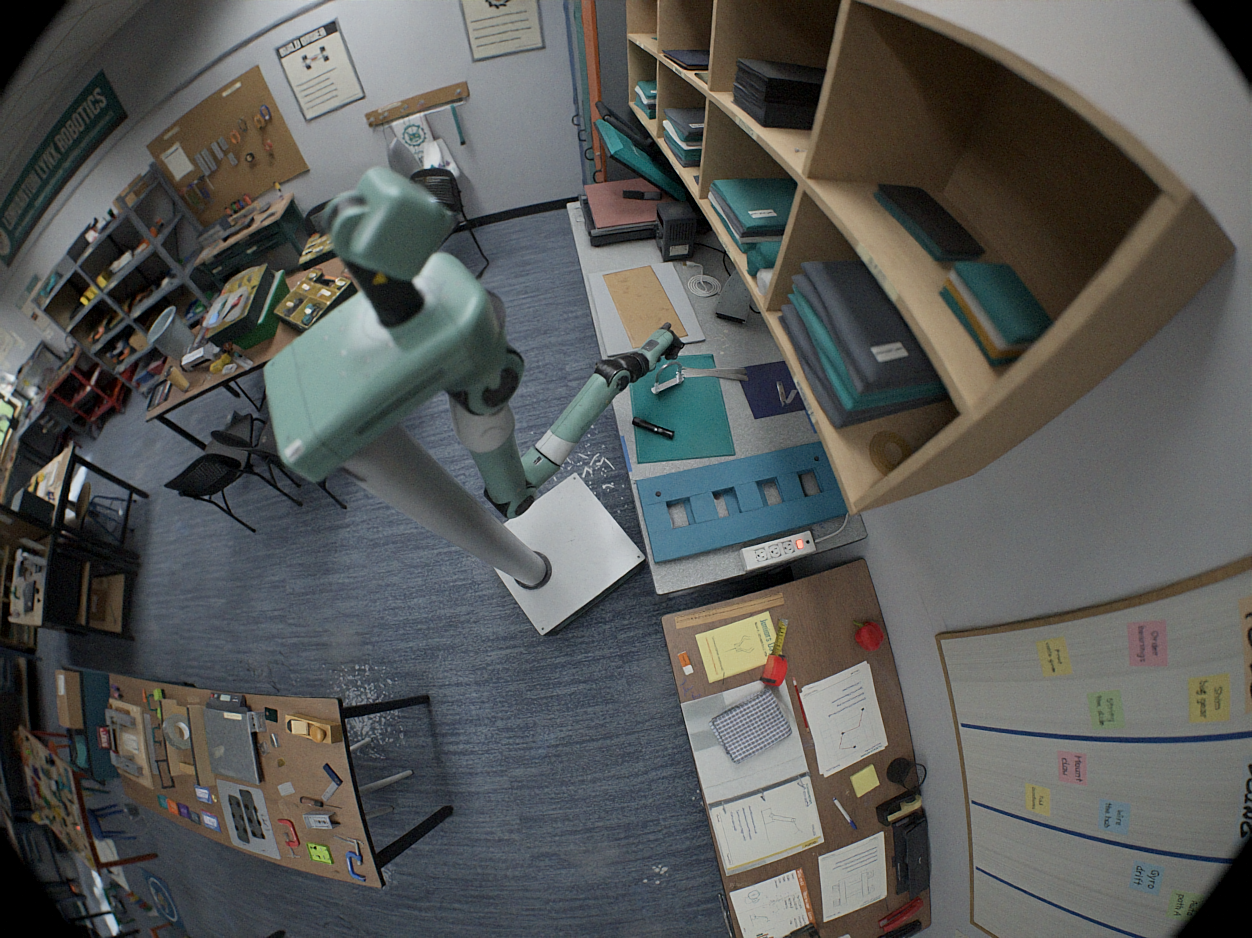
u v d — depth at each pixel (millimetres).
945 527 785
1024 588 553
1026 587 547
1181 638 202
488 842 1349
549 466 985
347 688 1638
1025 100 288
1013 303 346
